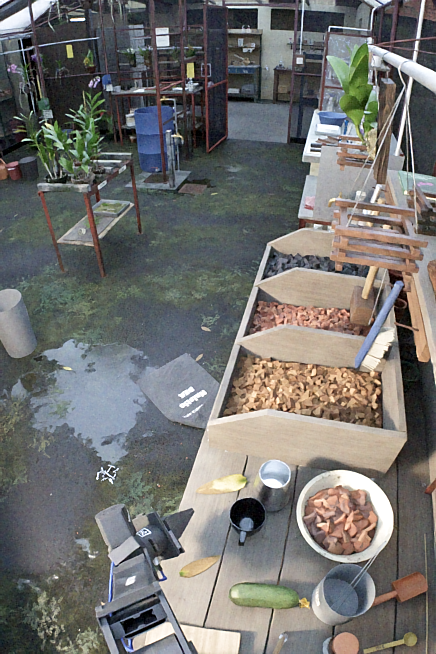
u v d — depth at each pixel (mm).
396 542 802
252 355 1170
